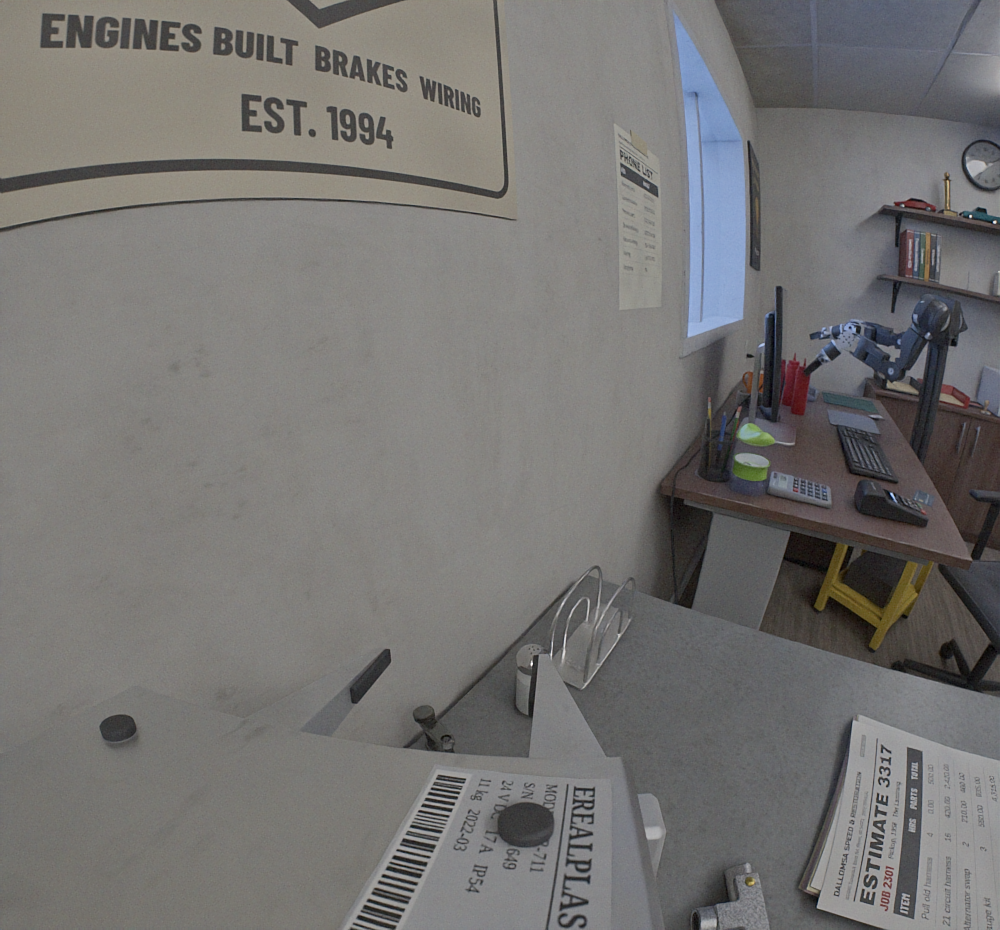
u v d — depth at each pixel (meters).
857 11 0.744
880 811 0.233
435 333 0.338
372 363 0.297
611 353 0.613
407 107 0.254
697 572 1.780
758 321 2.441
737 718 0.389
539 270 0.430
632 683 0.457
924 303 0.852
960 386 1.701
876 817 0.230
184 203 0.172
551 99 0.381
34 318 0.130
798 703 0.387
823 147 1.745
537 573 0.567
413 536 0.367
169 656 0.214
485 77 0.300
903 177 1.509
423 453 0.357
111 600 0.183
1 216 0.102
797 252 2.123
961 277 1.497
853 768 0.284
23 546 0.142
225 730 0.054
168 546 0.208
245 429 0.234
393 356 0.310
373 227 0.268
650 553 1.059
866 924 0.158
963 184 1.275
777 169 1.984
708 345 1.179
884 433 1.173
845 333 1.160
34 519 0.146
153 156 0.148
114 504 0.180
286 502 0.266
